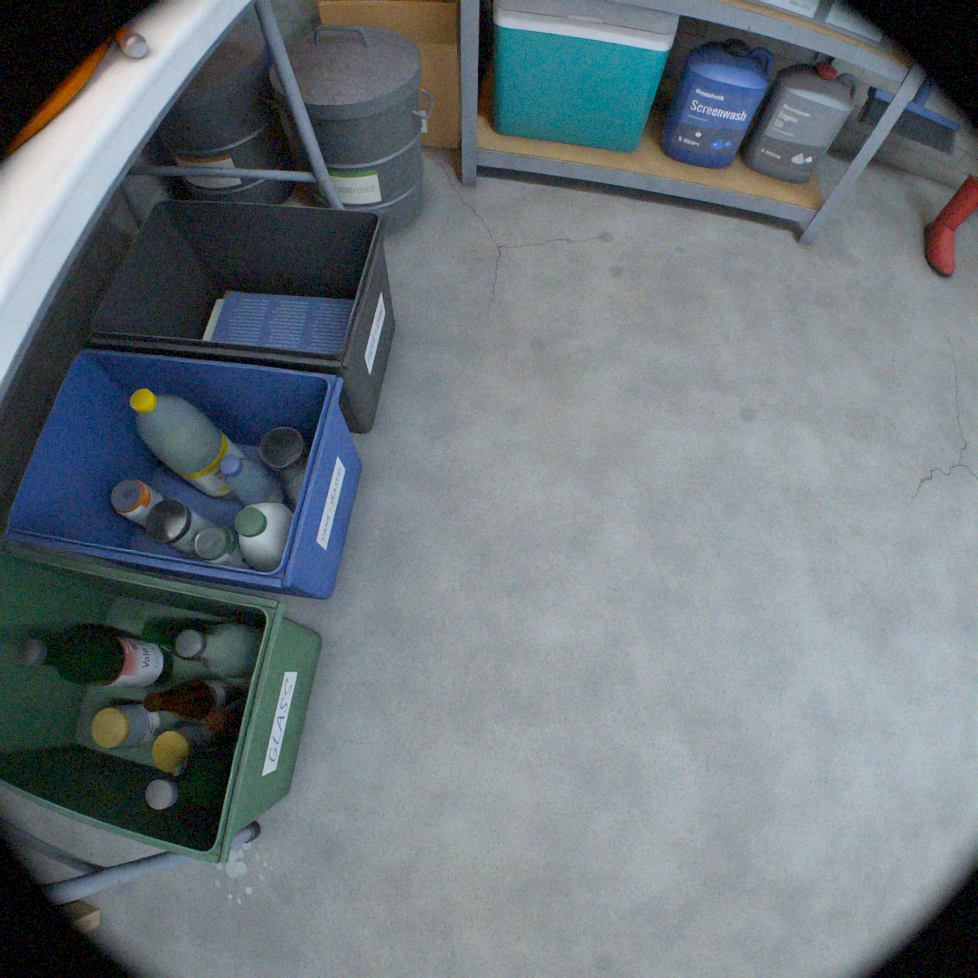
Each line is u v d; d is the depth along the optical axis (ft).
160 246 2.883
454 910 2.494
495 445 3.362
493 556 3.120
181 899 2.414
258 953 2.355
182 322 3.225
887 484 3.421
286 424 2.928
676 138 3.718
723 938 2.485
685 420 3.493
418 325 3.636
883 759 2.822
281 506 2.548
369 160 3.235
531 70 3.361
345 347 2.518
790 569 3.185
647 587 3.105
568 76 3.368
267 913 2.430
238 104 3.083
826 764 2.807
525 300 3.754
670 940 2.479
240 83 2.964
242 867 2.497
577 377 3.561
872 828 2.689
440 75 3.657
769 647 3.020
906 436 3.560
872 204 4.387
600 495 3.284
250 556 2.410
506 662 2.923
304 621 2.940
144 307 2.844
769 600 3.114
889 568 3.219
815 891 2.571
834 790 2.759
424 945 2.428
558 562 3.128
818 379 3.671
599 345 3.657
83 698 2.697
